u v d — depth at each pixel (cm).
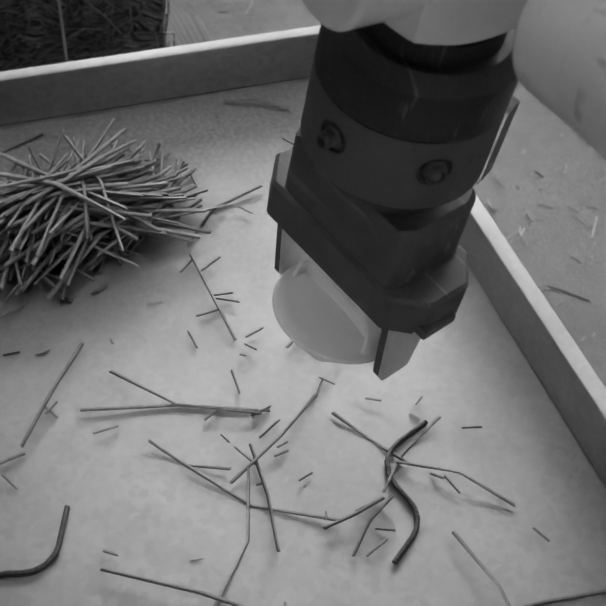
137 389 79.2
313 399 78.8
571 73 36.8
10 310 83.4
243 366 81.1
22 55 127.6
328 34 47.6
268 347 82.4
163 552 70.1
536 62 38.2
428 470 75.1
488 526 72.2
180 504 72.6
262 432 76.9
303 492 73.6
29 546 70.1
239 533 71.2
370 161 49.5
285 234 62.7
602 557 70.8
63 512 71.6
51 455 75.0
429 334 57.1
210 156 97.8
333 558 70.2
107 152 88.5
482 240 85.5
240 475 73.8
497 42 46.8
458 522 72.3
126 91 101.5
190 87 103.3
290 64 105.0
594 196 224.0
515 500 73.7
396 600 68.3
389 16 42.5
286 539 71.0
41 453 75.1
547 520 72.6
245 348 82.3
